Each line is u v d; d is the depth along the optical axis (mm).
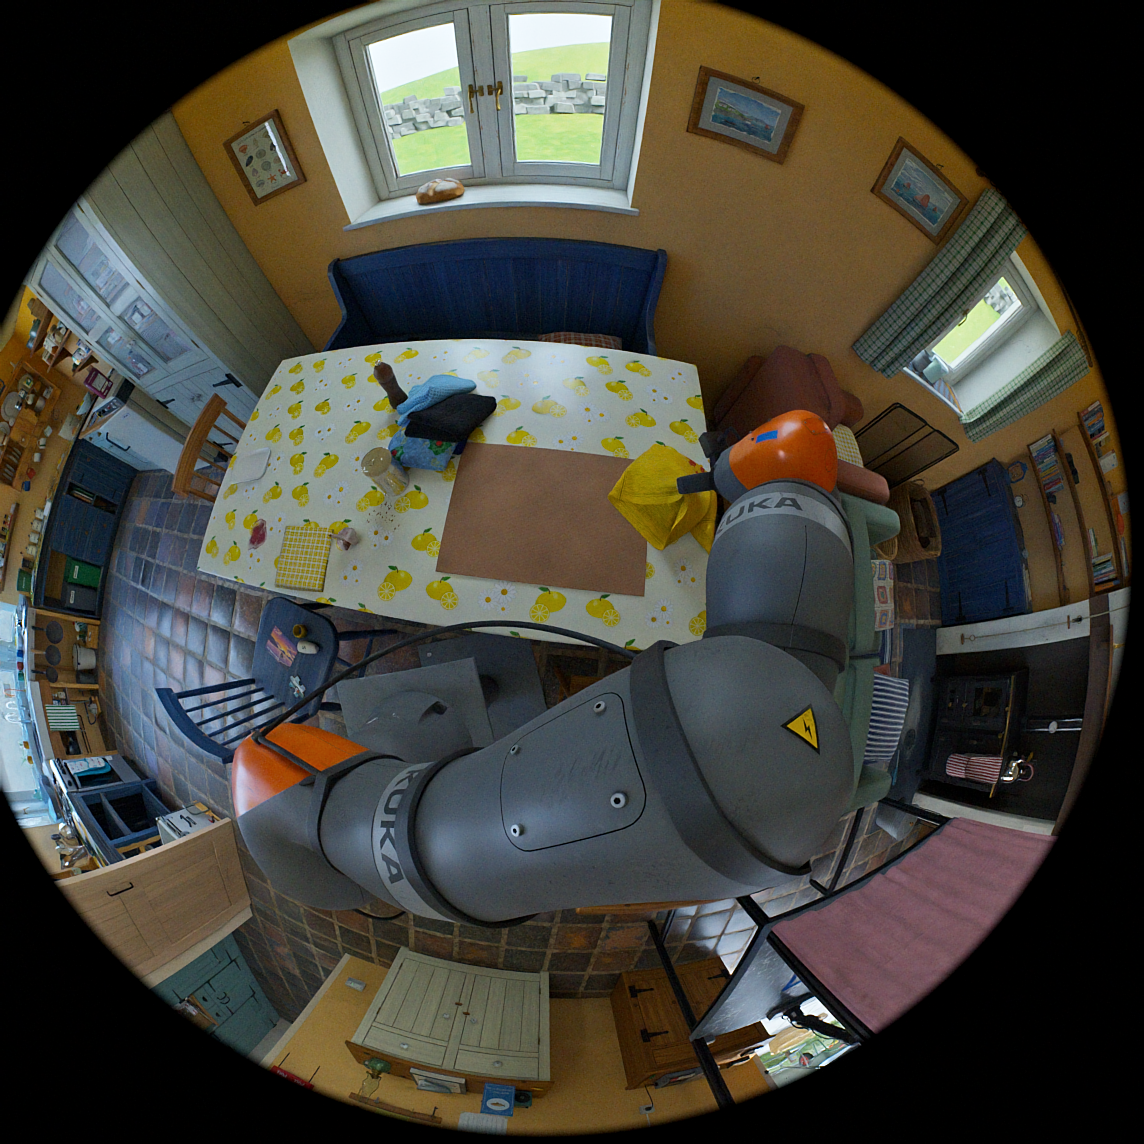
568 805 98
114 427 811
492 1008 588
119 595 1431
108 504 1575
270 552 719
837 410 789
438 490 751
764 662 107
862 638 635
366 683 621
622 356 855
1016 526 703
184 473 703
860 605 657
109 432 816
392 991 566
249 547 723
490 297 1098
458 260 915
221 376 896
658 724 95
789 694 91
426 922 1012
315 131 275
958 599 1211
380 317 1181
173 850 556
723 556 240
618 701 119
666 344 1245
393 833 149
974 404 702
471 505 737
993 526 900
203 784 1132
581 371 838
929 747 1116
